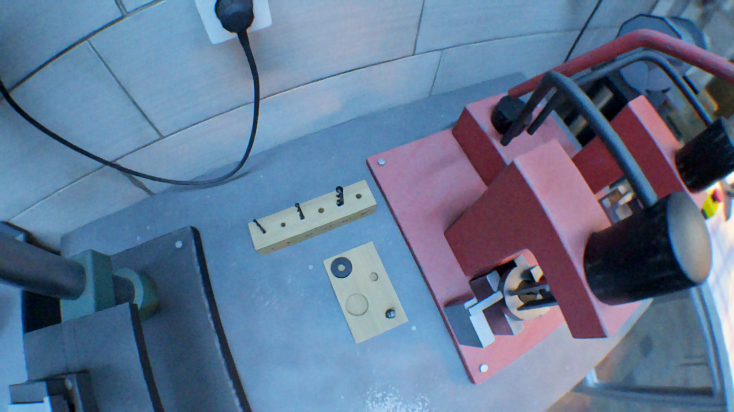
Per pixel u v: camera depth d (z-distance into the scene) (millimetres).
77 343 205
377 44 412
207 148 464
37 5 158
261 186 493
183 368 331
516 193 240
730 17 550
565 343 352
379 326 377
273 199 482
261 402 342
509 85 594
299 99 457
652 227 119
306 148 524
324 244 446
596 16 506
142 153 404
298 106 470
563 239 197
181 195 490
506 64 577
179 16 260
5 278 149
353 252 426
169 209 478
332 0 320
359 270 414
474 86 590
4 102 205
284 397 346
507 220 265
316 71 418
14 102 197
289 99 448
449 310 356
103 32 227
